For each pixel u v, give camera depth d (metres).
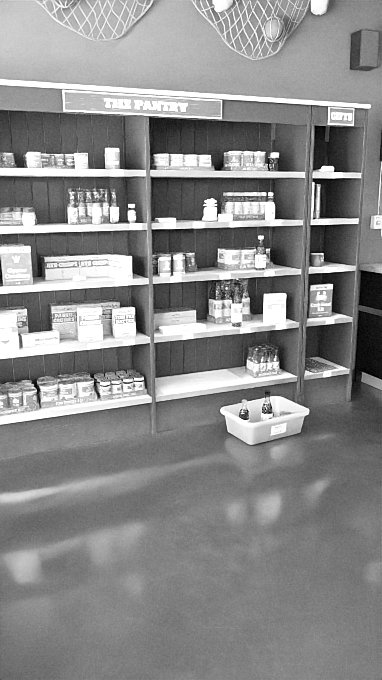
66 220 3.326
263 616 1.941
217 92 3.519
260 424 3.231
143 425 3.437
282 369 3.925
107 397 3.337
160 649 1.802
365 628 1.883
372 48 3.741
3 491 2.793
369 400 4.014
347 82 3.849
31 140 3.159
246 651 1.791
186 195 3.573
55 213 3.294
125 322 3.285
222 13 3.424
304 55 3.686
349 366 3.914
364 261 4.227
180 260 3.315
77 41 3.151
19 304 3.327
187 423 3.551
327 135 3.861
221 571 2.178
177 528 2.466
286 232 3.707
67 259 3.201
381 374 4.138
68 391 3.254
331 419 3.673
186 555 2.278
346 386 3.966
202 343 3.844
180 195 3.558
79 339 3.202
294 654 1.778
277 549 2.313
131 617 1.942
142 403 3.370
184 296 3.718
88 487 2.825
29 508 2.636
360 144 3.589
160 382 3.662
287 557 2.260
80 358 3.540
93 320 3.193
